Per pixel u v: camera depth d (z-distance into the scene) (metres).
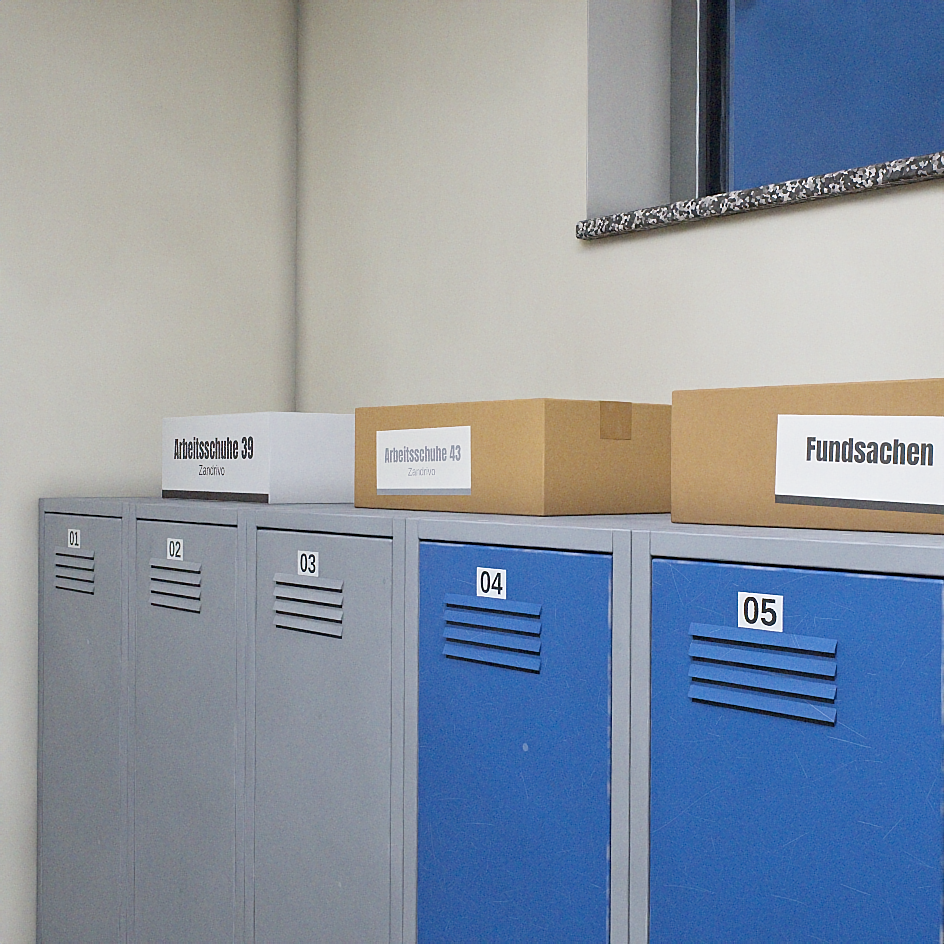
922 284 1.384
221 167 2.197
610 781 1.099
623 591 1.086
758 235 1.544
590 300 1.751
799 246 1.500
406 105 2.055
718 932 1.010
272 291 2.261
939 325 1.369
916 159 1.363
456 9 1.963
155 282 2.121
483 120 1.916
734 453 1.156
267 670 1.501
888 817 0.899
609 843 1.099
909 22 4.975
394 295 2.076
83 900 1.869
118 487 2.083
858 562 0.918
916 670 0.884
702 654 1.019
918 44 4.946
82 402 2.044
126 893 1.769
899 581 0.894
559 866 1.141
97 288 2.059
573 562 1.130
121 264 2.084
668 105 1.858
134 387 2.099
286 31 2.276
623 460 1.422
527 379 1.843
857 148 5.144
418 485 1.501
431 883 1.275
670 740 1.047
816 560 0.944
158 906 1.699
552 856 1.148
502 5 1.886
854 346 1.445
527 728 1.173
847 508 1.076
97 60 2.057
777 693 0.969
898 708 0.894
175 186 2.143
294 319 2.290
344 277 2.180
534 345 1.833
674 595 1.044
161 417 2.129
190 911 1.635
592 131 1.762
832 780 0.933
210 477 1.861
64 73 2.023
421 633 1.288
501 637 1.198
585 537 1.119
